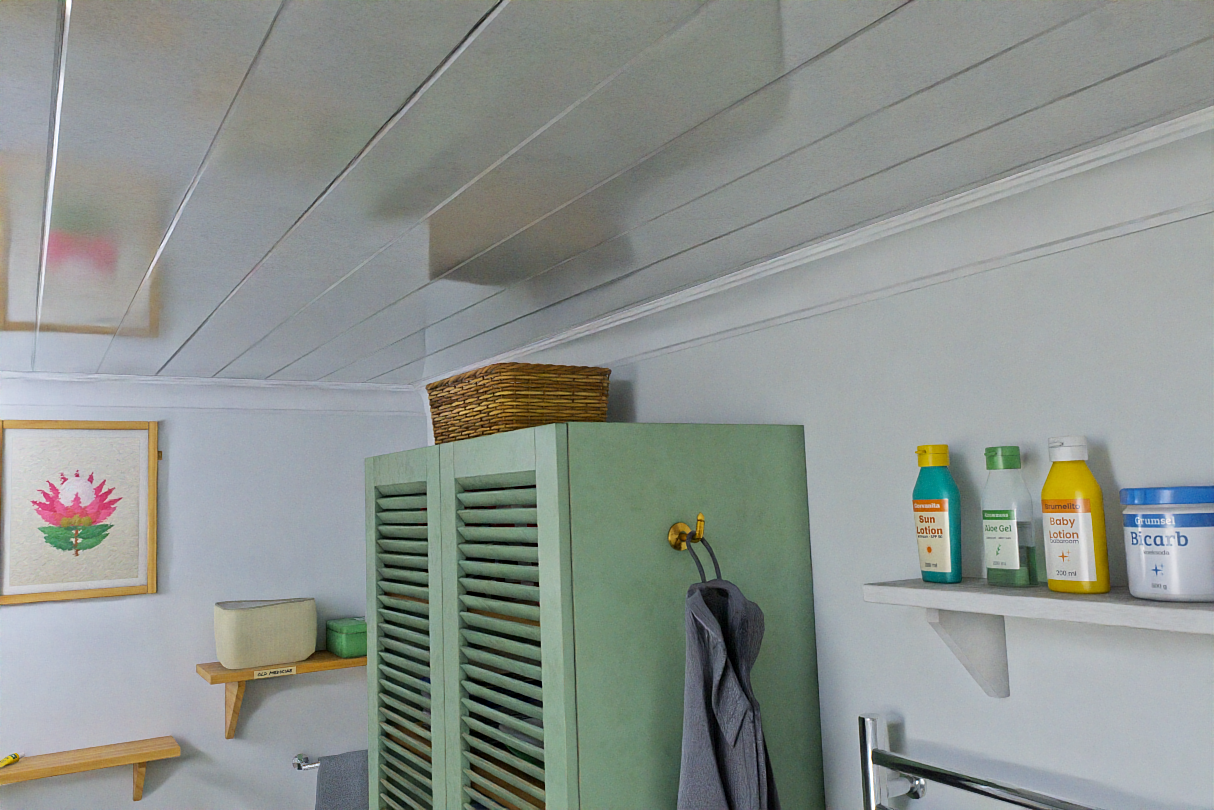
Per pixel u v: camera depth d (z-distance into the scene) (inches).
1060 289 44.00
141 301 62.00
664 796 50.40
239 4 26.33
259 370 94.02
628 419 75.15
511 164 39.32
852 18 28.21
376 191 42.08
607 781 48.72
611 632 49.68
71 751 90.22
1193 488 35.16
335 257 52.89
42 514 91.25
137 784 90.93
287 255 52.12
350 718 104.70
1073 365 43.40
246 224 46.25
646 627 50.83
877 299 53.40
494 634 80.24
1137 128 37.95
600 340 76.86
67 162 37.47
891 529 52.28
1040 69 32.21
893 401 52.30
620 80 31.81
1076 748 43.00
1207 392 38.50
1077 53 31.13
